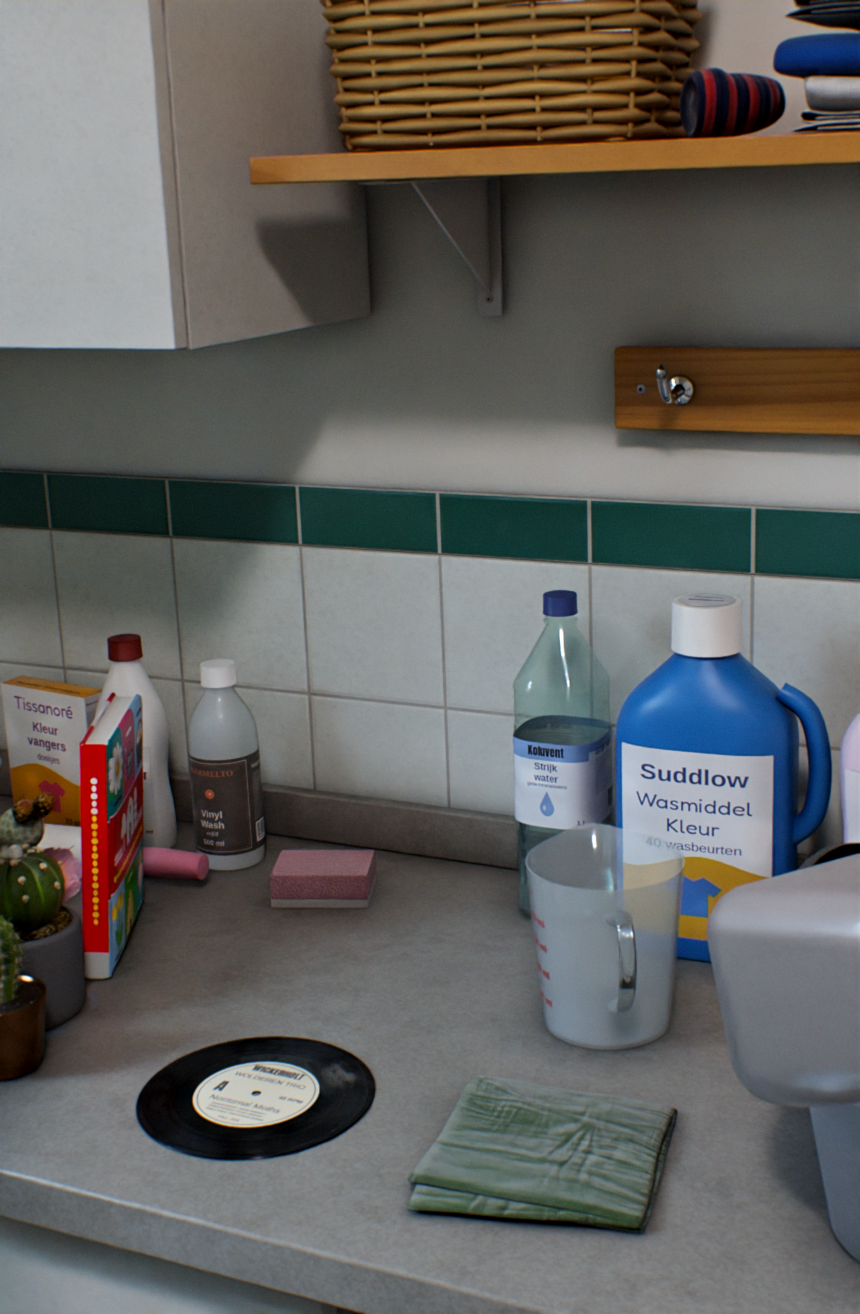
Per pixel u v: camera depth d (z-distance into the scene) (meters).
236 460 1.700
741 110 1.215
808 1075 0.352
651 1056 1.302
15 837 1.460
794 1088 0.358
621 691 1.581
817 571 1.476
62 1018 1.379
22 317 1.361
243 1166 1.176
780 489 1.479
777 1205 1.111
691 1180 1.142
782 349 1.425
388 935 1.525
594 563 1.560
